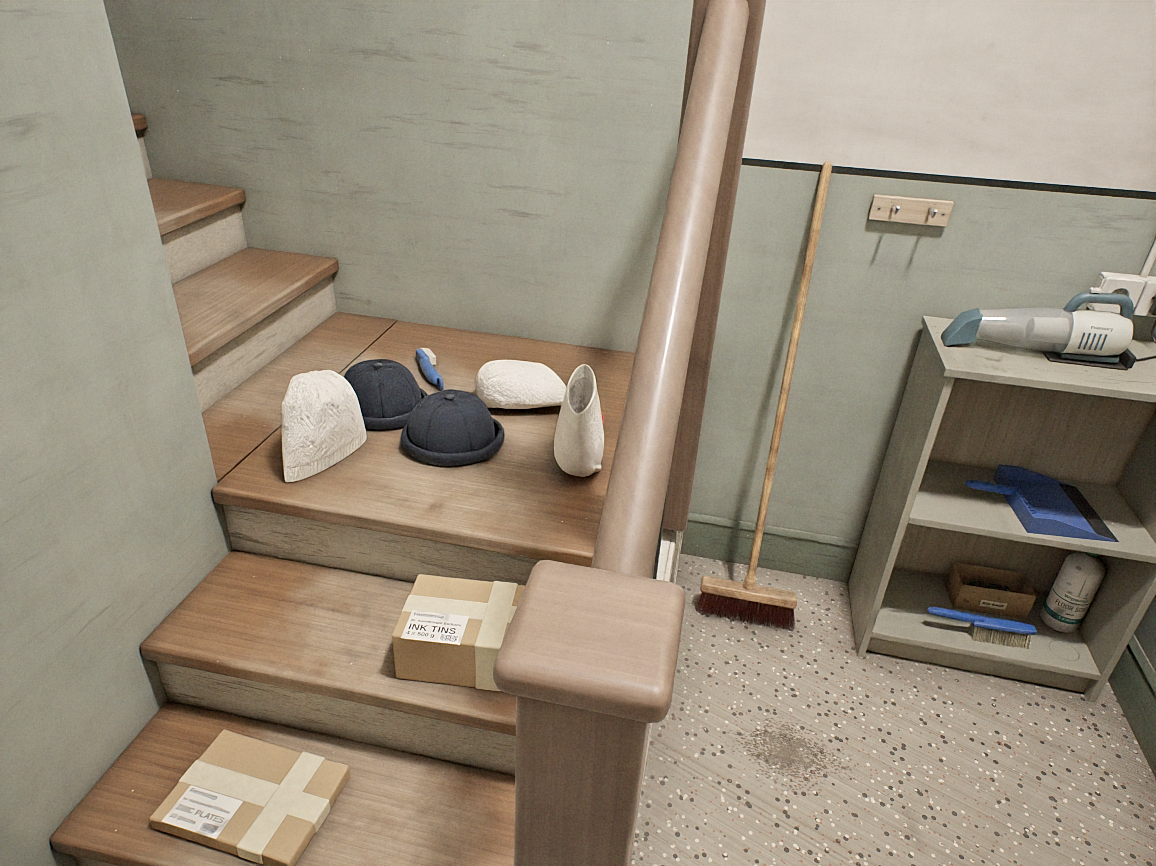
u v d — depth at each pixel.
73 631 1.328
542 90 2.007
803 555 2.521
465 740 1.470
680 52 1.899
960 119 1.849
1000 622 2.185
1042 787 1.933
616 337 2.301
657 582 0.569
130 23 2.148
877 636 2.215
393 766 1.488
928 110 1.853
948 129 1.864
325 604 1.599
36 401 1.187
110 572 1.389
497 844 1.368
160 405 1.447
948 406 2.167
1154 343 1.973
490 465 1.750
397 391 1.849
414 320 2.414
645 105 1.973
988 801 1.891
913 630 2.226
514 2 1.922
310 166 2.239
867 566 2.300
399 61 2.047
